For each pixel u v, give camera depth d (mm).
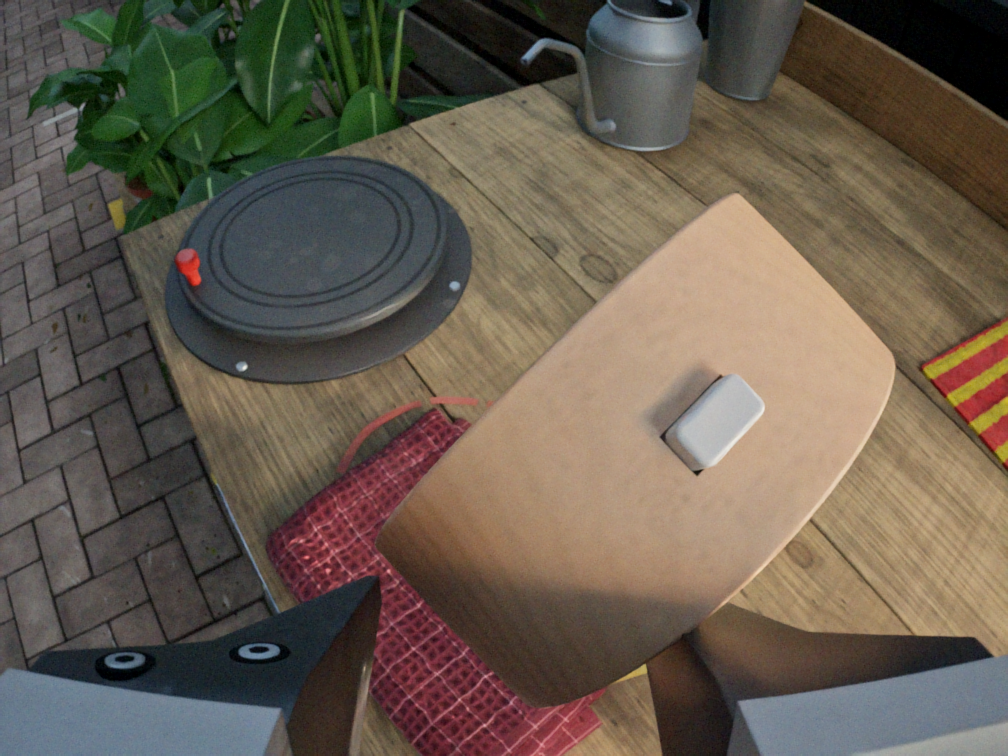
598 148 810
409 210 675
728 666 80
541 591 101
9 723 61
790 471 93
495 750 387
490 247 697
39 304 1767
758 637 89
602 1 1165
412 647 426
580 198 749
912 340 629
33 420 1521
